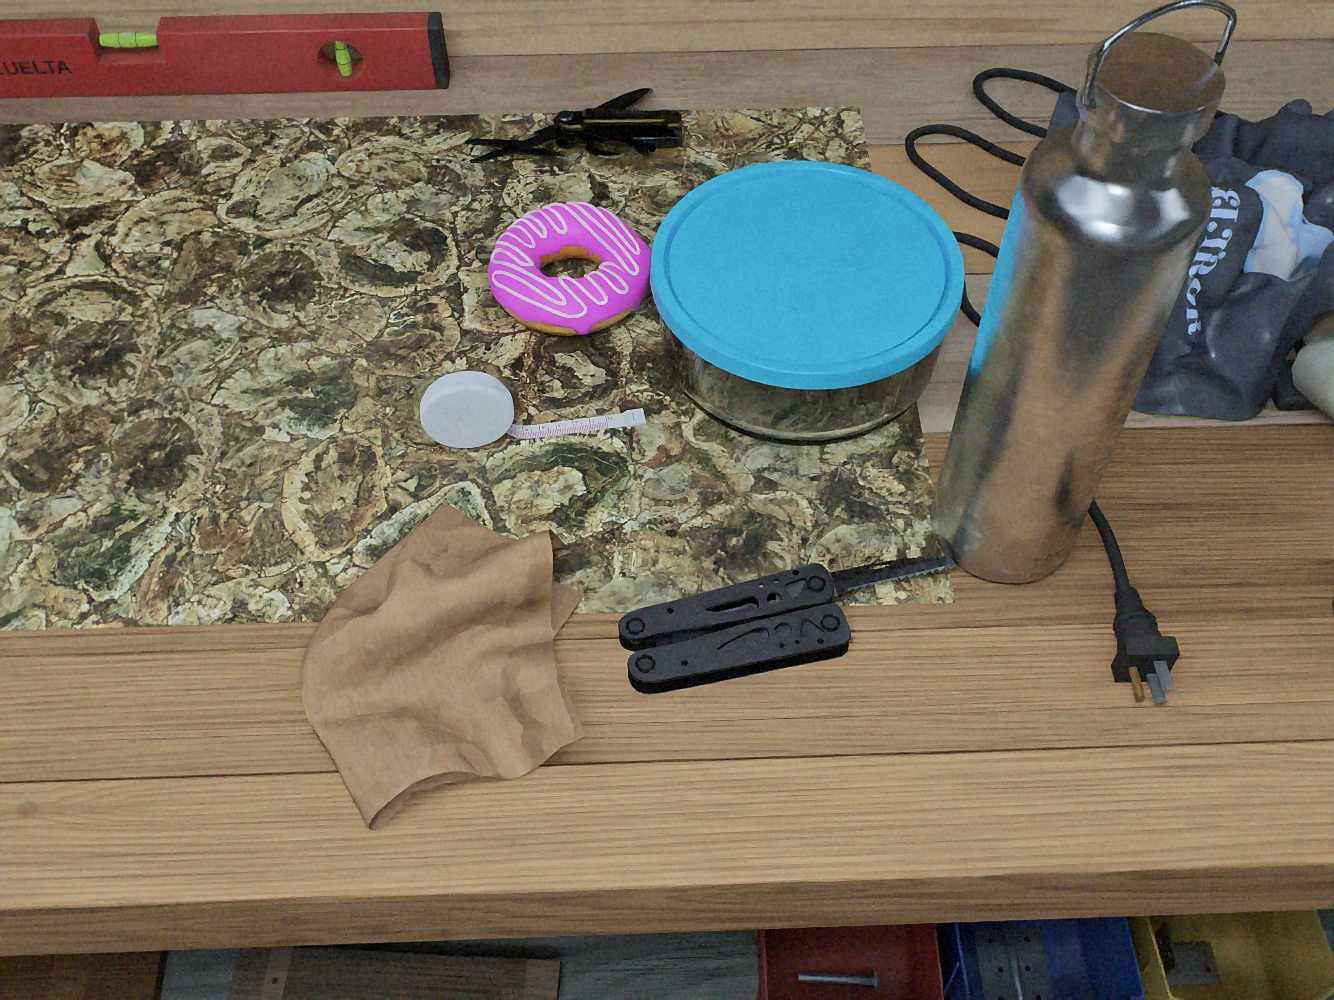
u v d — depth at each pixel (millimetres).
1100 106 519
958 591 731
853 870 634
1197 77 520
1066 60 1029
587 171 946
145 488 773
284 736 677
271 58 978
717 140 968
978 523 702
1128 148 526
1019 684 696
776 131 974
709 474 780
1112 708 688
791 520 759
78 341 844
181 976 1261
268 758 669
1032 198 558
